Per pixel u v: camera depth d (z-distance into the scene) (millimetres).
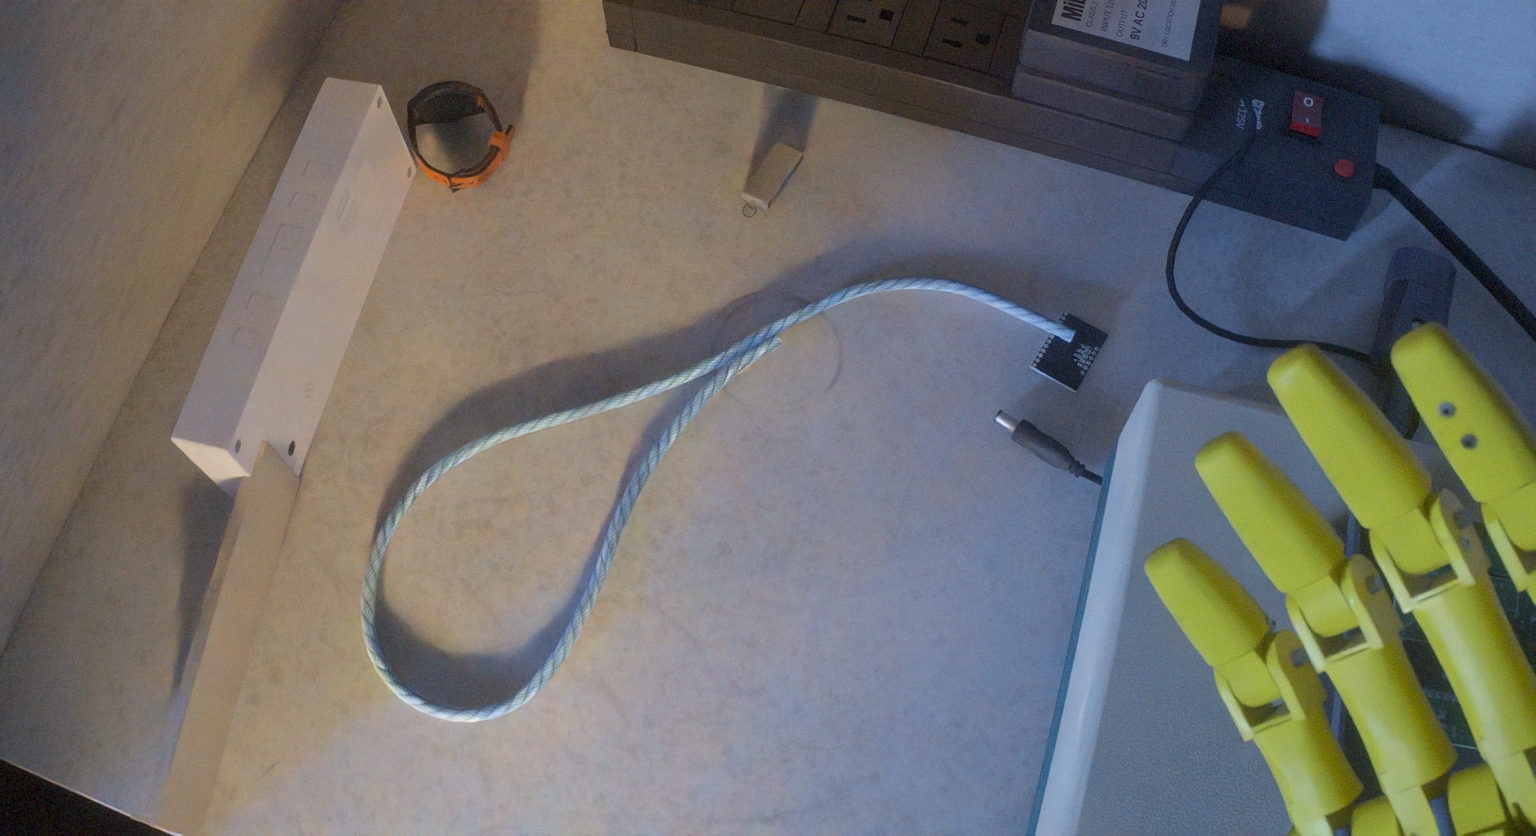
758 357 561
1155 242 587
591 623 521
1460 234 589
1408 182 600
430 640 518
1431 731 226
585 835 488
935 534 534
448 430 553
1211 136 569
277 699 508
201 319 575
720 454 548
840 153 605
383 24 639
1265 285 578
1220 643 242
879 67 585
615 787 495
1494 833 212
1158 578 242
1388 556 223
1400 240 587
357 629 520
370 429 554
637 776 497
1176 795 413
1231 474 228
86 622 520
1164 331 569
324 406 556
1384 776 229
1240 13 589
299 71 627
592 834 488
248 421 491
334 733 503
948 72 582
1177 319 571
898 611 522
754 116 614
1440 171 603
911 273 581
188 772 470
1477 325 570
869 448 549
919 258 584
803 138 609
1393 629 231
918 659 514
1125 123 566
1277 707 252
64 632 518
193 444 481
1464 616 215
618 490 542
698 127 611
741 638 518
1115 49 531
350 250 552
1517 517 207
